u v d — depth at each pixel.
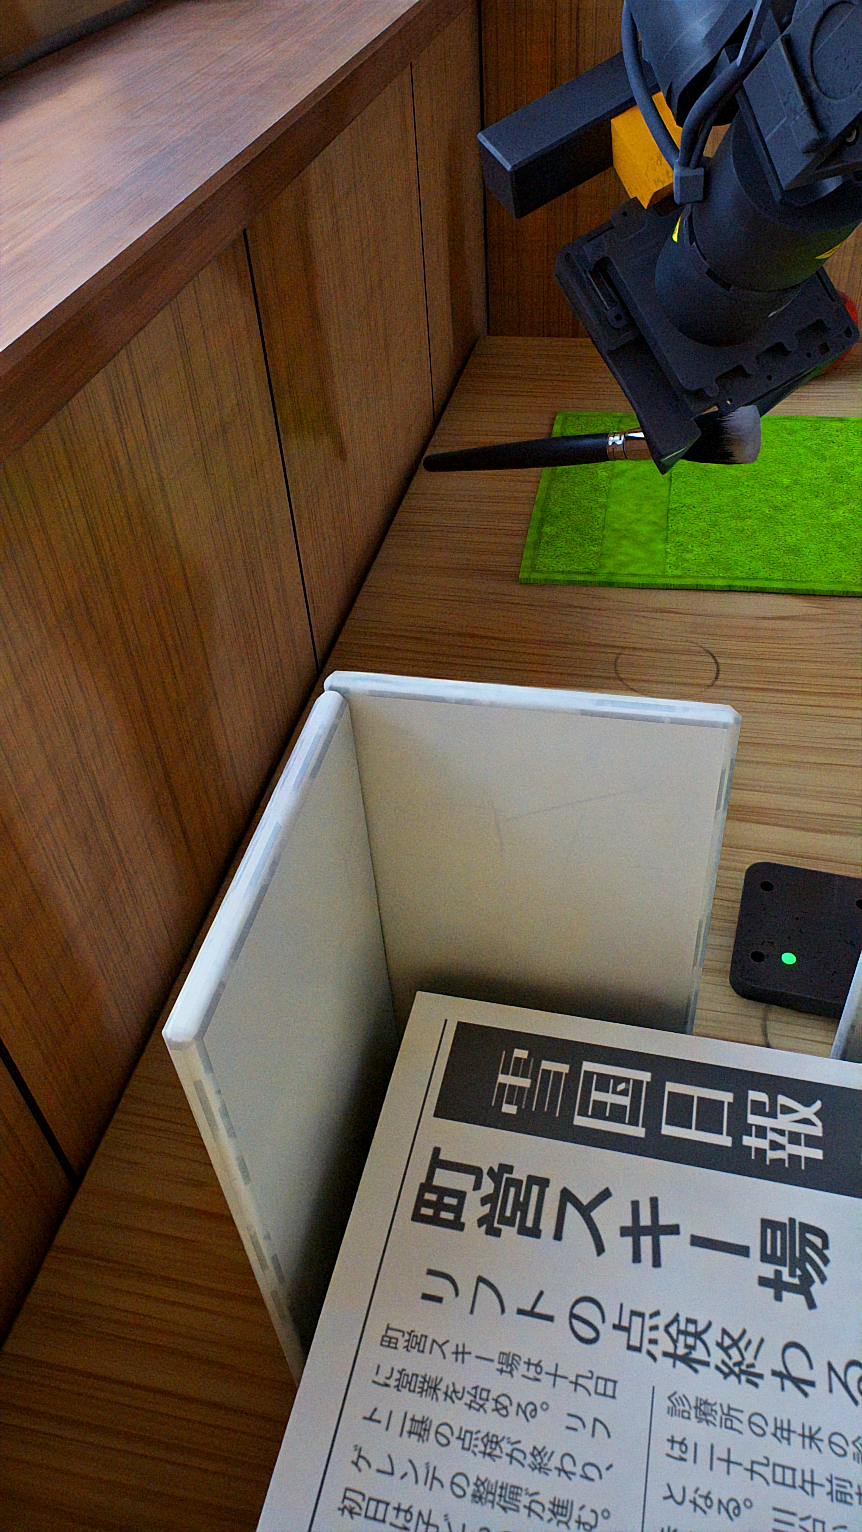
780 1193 0.290
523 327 1.049
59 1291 0.394
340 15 0.615
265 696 0.577
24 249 0.351
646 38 0.404
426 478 0.813
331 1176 0.315
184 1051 0.211
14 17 0.553
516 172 0.467
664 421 0.506
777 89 0.338
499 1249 0.284
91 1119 0.438
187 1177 0.422
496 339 0.993
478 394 0.912
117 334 0.340
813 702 0.602
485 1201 0.293
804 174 0.351
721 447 0.563
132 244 0.350
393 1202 0.294
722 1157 0.298
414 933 0.347
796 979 0.458
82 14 0.609
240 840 0.563
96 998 0.431
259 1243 0.264
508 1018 0.334
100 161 0.423
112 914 0.437
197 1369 0.372
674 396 0.506
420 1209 0.292
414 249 0.777
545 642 0.657
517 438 0.851
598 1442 0.251
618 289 0.491
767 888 0.501
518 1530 0.240
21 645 0.358
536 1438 0.252
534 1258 0.281
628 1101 0.312
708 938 0.489
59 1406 0.367
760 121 0.354
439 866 0.324
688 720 0.269
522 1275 0.279
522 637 0.662
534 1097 0.314
